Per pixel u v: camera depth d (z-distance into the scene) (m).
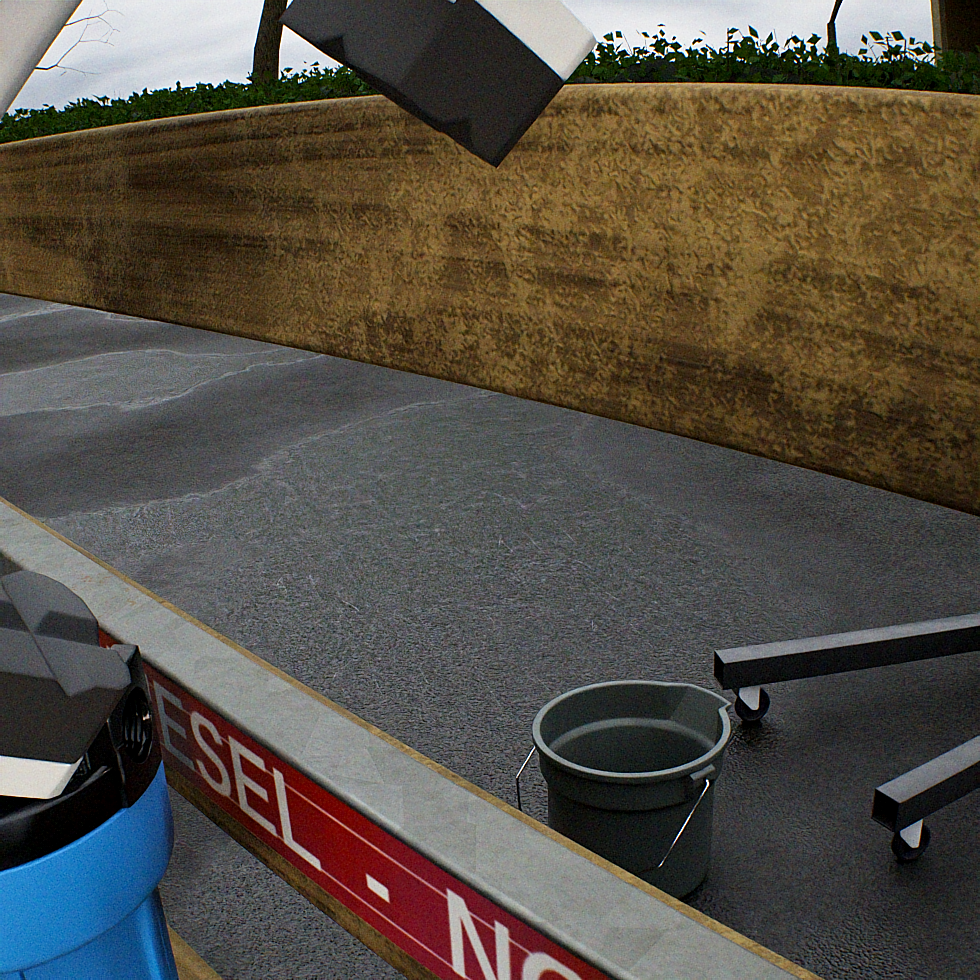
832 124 0.244
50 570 0.478
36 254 0.625
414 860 0.294
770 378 0.281
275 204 0.426
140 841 0.322
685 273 0.292
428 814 0.304
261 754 0.346
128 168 0.511
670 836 1.806
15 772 0.112
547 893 0.270
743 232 0.274
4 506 0.561
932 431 0.249
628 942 0.252
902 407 0.254
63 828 0.296
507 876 0.277
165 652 0.401
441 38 0.087
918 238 0.237
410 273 0.377
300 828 0.340
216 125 0.443
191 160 0.465
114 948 0.328
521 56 0.093
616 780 1.742
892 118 0.231
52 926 0.300
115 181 0.525
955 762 1.879
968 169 0.221
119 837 0.312
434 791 0.313
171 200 0.487
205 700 0.370
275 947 1.837
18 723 0.108
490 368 0.361
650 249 0.298
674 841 1.744
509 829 0.295
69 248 0.586
